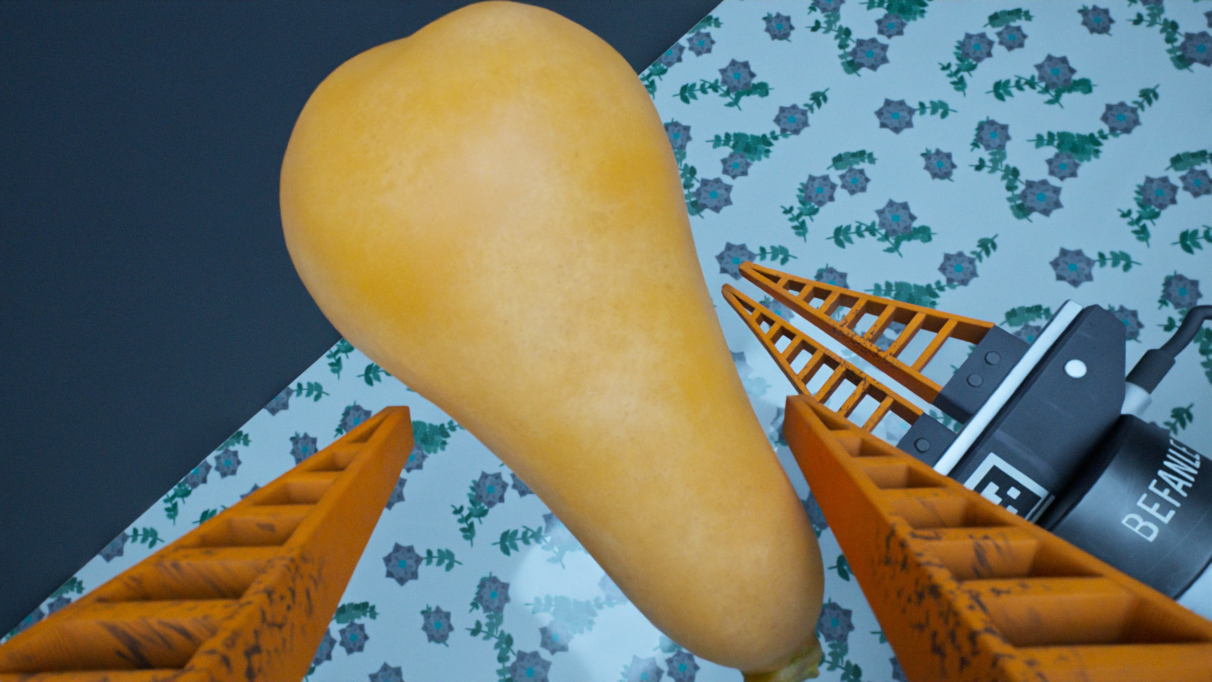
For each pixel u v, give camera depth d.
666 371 0.092
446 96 0.084
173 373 0.355
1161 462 0.176
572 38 0.093
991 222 0.421
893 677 0.379
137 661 0.065
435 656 0.409
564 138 0.086
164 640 0.064
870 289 0.421
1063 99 0.430
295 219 0.093
